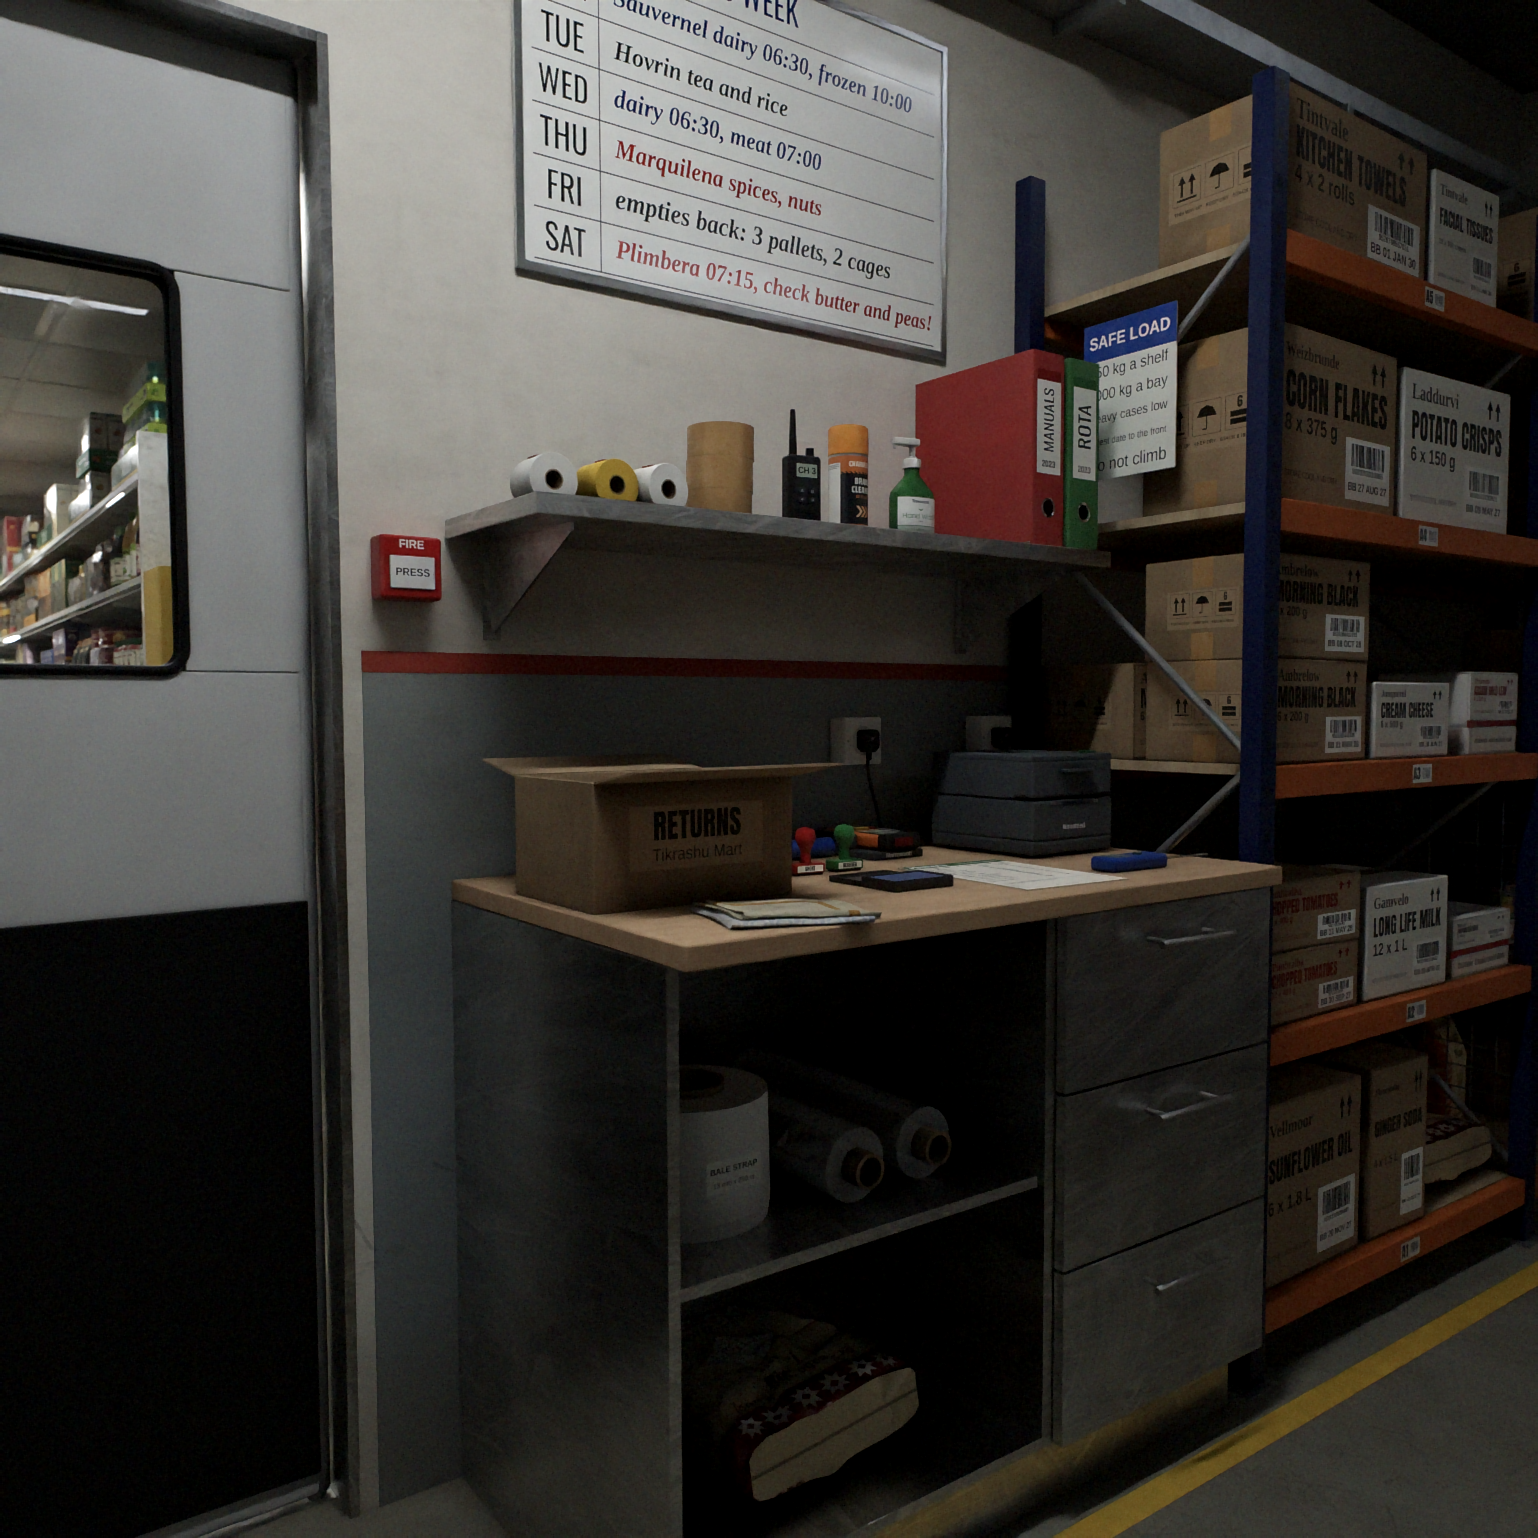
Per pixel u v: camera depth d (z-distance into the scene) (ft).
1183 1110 5.973
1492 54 11.258
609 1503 4.986
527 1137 5.480
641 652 6.655
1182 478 7.356
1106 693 7.837
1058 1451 6.063
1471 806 12.008
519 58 6.081
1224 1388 6.848
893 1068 6.533
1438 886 8.152
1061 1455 6.077
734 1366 5.814
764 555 6.668
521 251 6.130
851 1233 5.128
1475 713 8.389
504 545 5.978
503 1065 5.657
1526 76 11.655
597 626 6.496
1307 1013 7.334
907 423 7.669
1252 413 6.758
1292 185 6.866
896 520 6.741
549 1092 5.289
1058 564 7.138
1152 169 8.899
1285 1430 6.623
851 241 7.330
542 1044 5.327
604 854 5.036
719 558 6.796
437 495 5.971
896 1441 5.763
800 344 7.173
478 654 6.113
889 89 7.446
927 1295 6.385
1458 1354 7.398
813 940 4.712
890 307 7.524
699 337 6.779
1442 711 8.083
